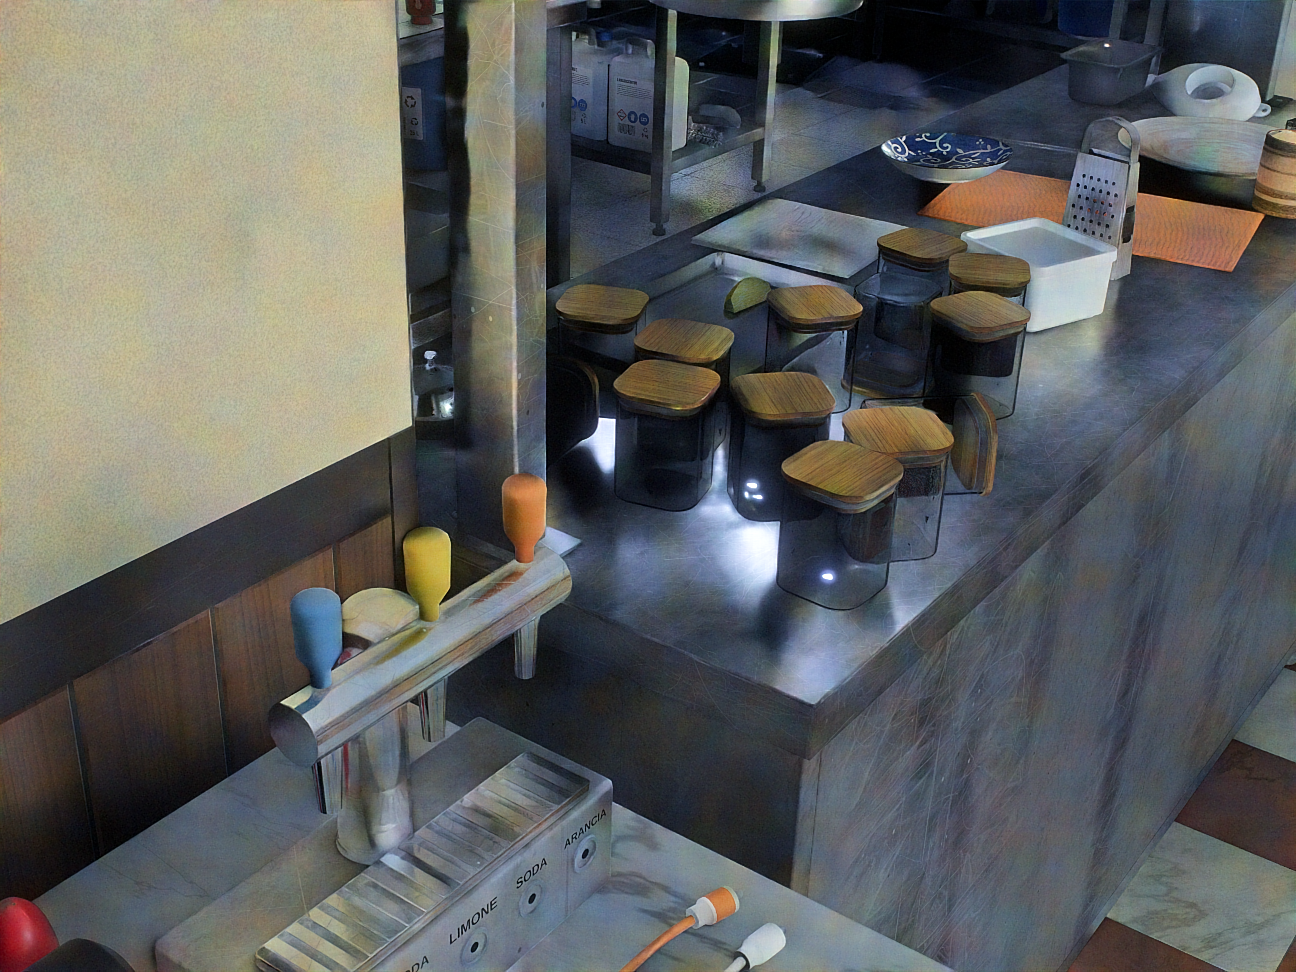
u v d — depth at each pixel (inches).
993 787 58.79
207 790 43.79
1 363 35.53
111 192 36.53
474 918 36.32
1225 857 92.22
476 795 38.39
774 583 47.85
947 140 85.44
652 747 47.38
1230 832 94.14
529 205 44.17
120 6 35.30
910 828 52.79
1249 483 77.53
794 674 43.79
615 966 38.58
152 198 37.48
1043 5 238.07
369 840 36.39
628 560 48.74
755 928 39.83
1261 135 89.20
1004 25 238.28
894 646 45.88
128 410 38.73
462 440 48.11
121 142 36.35
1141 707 73.33
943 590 47.83
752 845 46.41
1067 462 55.31
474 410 47.35
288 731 31.05
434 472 53.25
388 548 48.08
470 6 42.03
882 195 80.04
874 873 51.29
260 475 42.91
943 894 57.75
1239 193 82.12
